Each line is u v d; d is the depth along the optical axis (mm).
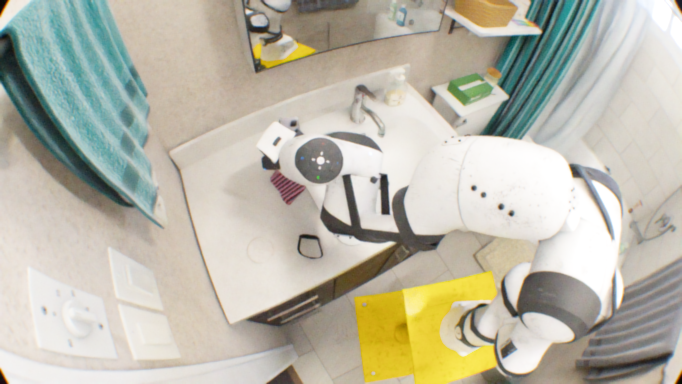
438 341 726
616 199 196
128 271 276
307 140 402
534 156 207
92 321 148
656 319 346
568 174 194
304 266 686
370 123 920
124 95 299
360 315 1401
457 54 1090
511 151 225
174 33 480
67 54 141
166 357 265
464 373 669
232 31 568
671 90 547
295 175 418
